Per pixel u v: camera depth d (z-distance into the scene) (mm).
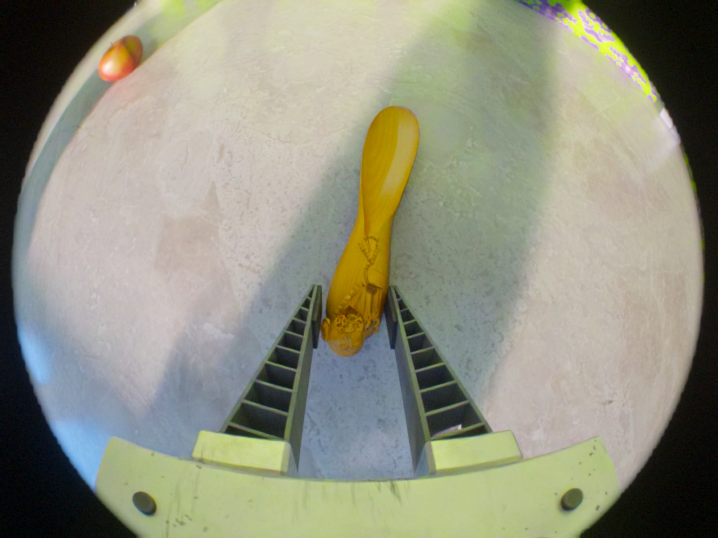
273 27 245
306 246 183
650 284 178
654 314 172
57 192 199
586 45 271
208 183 195
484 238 186
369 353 168
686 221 198
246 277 178
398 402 161
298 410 95
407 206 191
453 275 179
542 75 233
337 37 238
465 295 176
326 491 51
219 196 192
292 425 83
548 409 157
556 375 163
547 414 157
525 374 164
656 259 184
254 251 182
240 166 198
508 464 55
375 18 248
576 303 175
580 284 178
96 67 262
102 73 200
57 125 232
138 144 207
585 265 182
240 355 166
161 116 214
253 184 194
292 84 219
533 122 214
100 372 159
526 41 251
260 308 173
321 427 157
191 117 212
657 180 208
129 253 182
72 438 139
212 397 159
